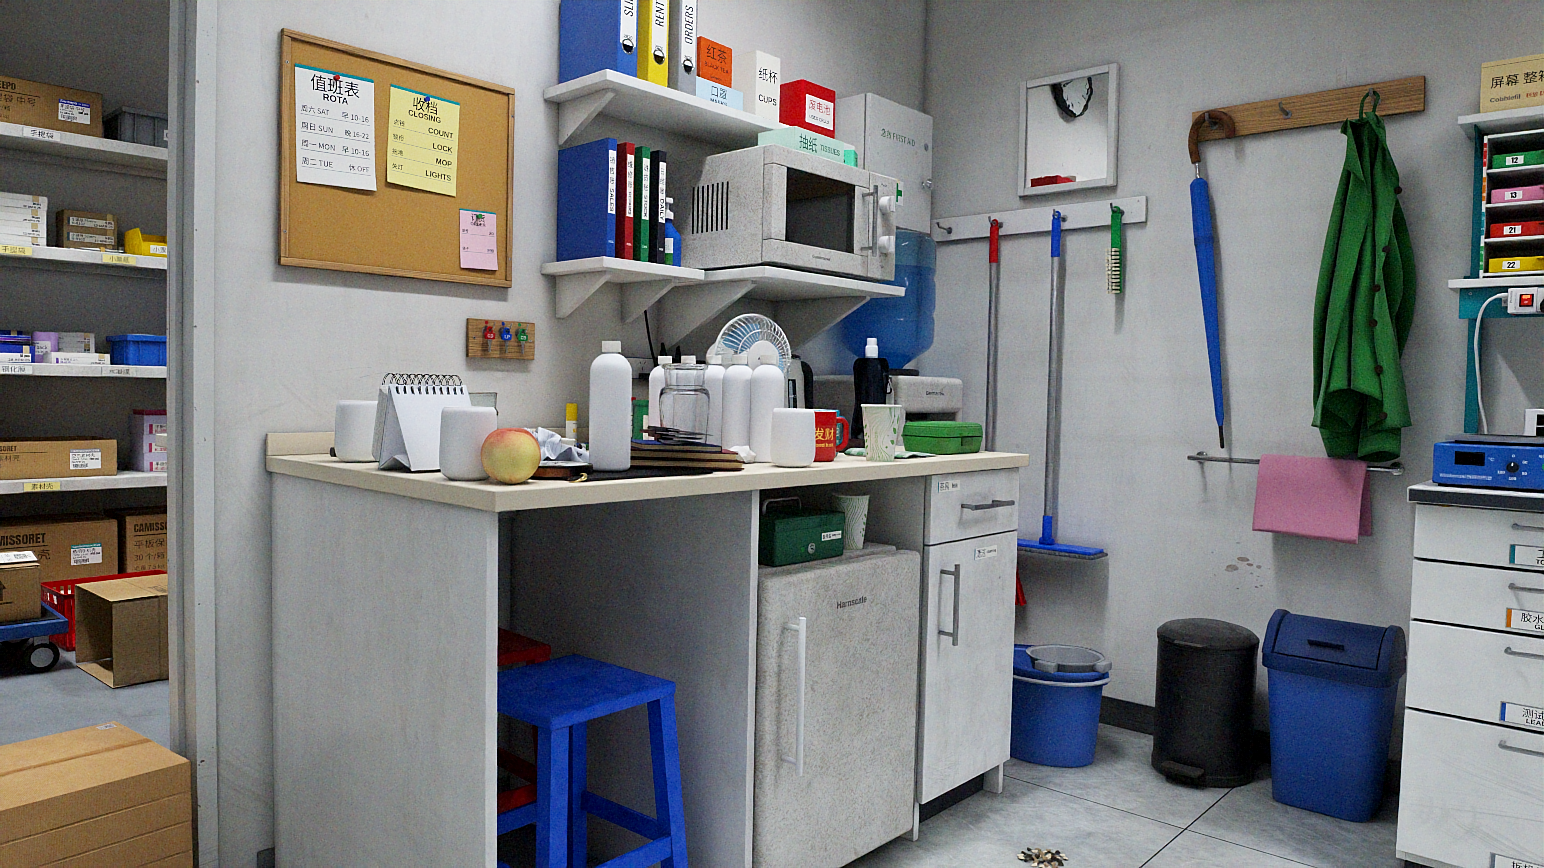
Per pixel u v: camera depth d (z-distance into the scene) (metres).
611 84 2.060
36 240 3.645
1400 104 2.320
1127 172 2.788
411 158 1.945
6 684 2.959
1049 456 2.881
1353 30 2.398
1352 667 2.176
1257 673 2.574
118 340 3.870
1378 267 2.238
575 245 2.150
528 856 1.975
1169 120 2.706
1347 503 2.351
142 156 3.743
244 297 1.738
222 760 1.740
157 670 3.039
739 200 2.236
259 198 1.749
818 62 2.846
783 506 1.995
